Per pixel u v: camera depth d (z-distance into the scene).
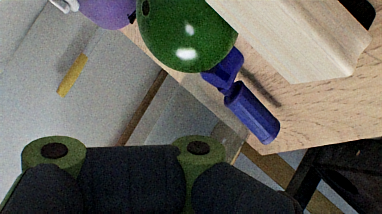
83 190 0.138
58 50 1.685
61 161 0.138
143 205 0.142
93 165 0.141
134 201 0.141
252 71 0.443
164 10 0.295
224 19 0.294
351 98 0.353
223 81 0.428
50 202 0.124
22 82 1.664
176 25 0.296
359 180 0.998
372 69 0.304
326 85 0.364
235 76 0.437
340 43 0.245
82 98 1.683
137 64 1.713
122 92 1.700
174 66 0.314
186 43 0.300
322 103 0.394
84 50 1.603
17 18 1.512
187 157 0.145
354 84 0.334
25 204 0.121
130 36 0.638
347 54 0.244
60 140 0.147
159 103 1.712
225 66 0.423
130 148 0.146
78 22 1.700
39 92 1.668
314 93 0.390
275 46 0.276
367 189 1.008
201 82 0.582
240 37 0.402
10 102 1.654
